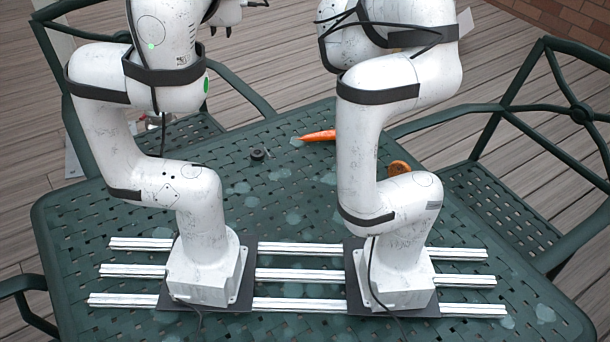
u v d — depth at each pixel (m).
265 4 0.714
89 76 0.533
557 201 2.077
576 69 2.886
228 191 1.066
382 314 0.835
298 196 1.067
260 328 0.835
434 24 0.552
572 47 1.269
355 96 0.546
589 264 1.839
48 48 1.336
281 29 3.088
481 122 2.464
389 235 0.761
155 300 0.845
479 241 0.998
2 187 1.993
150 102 0.544
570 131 2.441
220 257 0.808
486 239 1.002
